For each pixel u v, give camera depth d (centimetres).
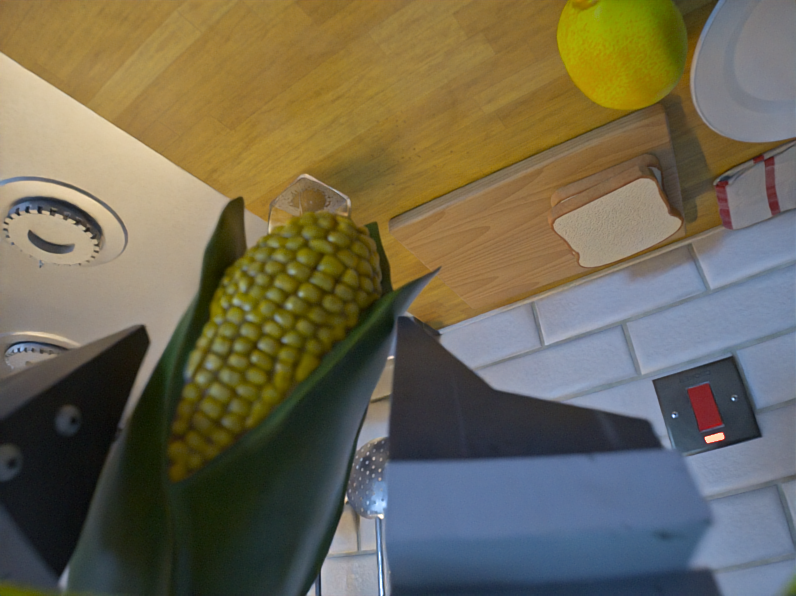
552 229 45.3
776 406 44.1
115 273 54.7
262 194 44.4
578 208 42.8
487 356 65.0
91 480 9.9
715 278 51.7
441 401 7.8
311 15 30.3
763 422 44.0
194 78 33.4
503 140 40.8
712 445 45.5
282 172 42.2
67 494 9.0
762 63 33.4
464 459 6.5
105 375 10.7
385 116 37.9
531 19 31.4
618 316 56.9
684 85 36.4
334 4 29.8
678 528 5.1
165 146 38.5
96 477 10.0
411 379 8.6
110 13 28.4
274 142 39.3
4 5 26.5
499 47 33.2
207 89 34.4
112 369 11.0
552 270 56.1
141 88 33.6
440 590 5.7
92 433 10.1
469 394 8.0
